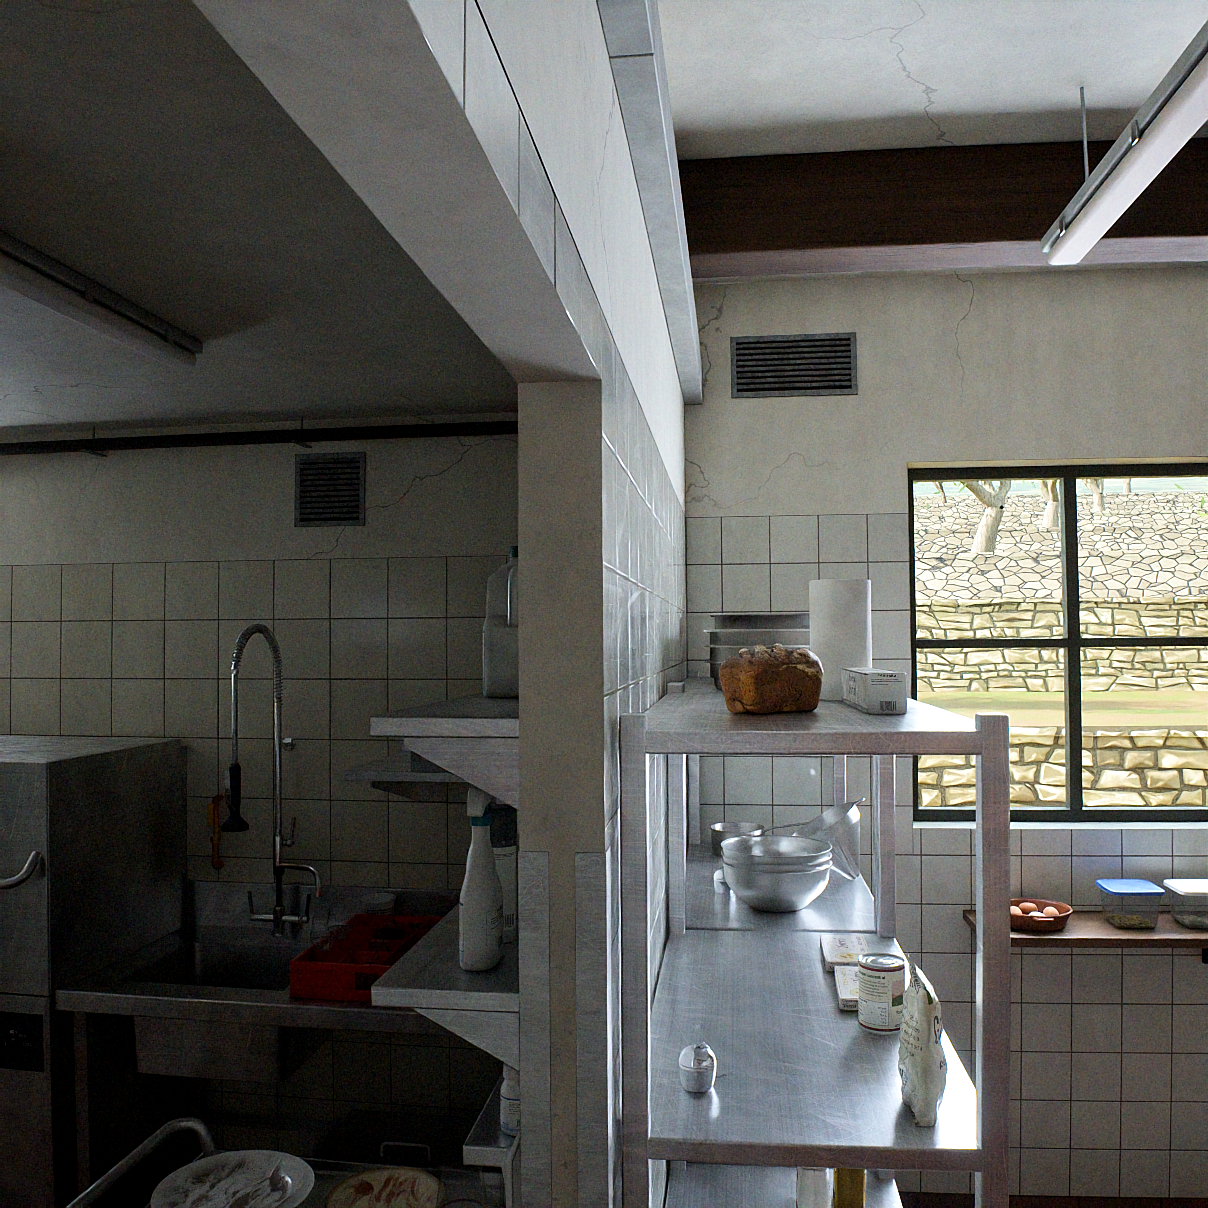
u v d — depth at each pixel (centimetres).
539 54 81.7
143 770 317.5
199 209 174.0
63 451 346.6
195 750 346.2
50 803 272.3
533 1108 116.6
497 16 66.6
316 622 342.1
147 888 318.0
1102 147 228.9
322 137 60.3
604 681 118.9
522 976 117.3
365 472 341.9
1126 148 176.1
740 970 192.1
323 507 343.0
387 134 60.1
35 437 358.4
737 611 324.5
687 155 240.0
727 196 239.7
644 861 127.8
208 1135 185.5
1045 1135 306.2
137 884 312.5
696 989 181.8
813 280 325.0
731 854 234.4
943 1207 309.3
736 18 185.1
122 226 180.2
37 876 270.3
